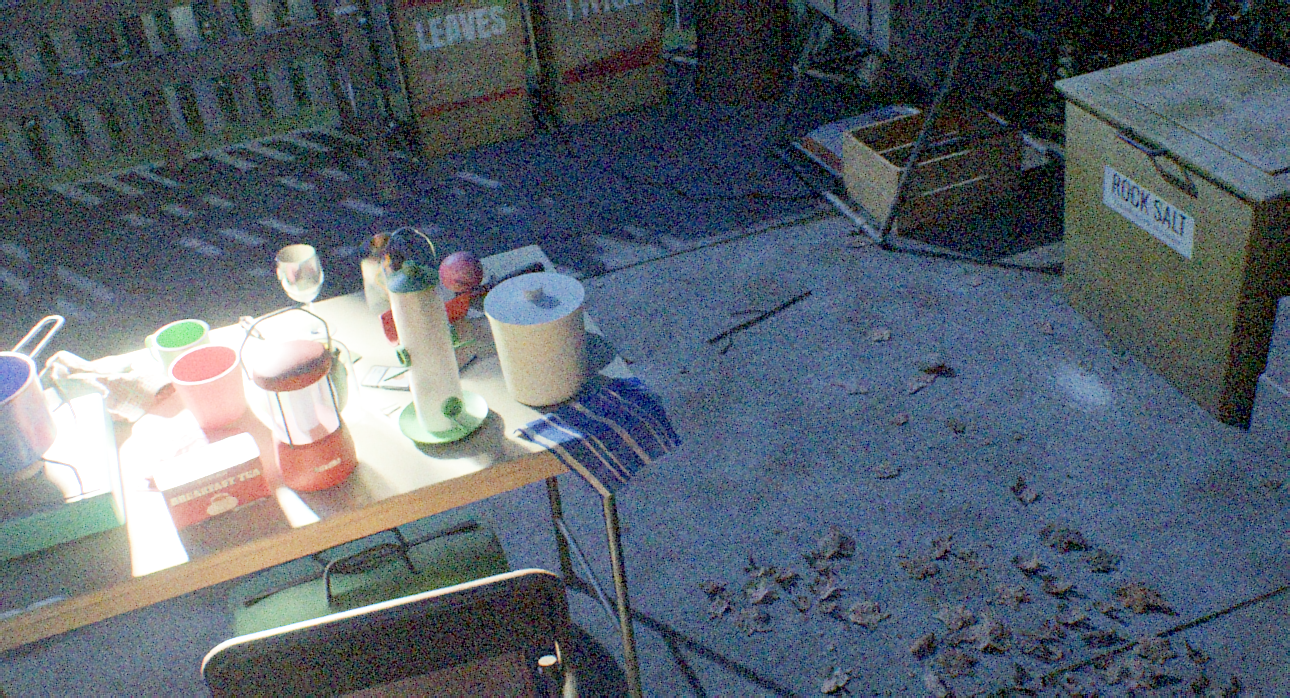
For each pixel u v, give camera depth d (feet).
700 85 15.468
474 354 7.205
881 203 12.610
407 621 5.328
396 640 5.392
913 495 9.501
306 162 15.080
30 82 14.170
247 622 8.008
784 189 13.477
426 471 6.407
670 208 13.373
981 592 8.666
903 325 11.276
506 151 14.827
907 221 12.474
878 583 8.820
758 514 9.490
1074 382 10.406
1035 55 12.081
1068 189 10.749
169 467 6.200
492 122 14.873
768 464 9.936
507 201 13.832
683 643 8.545
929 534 9.157
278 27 18.733
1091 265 10.779
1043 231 12.325
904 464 9.789
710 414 10.508
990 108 14.568
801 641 8.464
